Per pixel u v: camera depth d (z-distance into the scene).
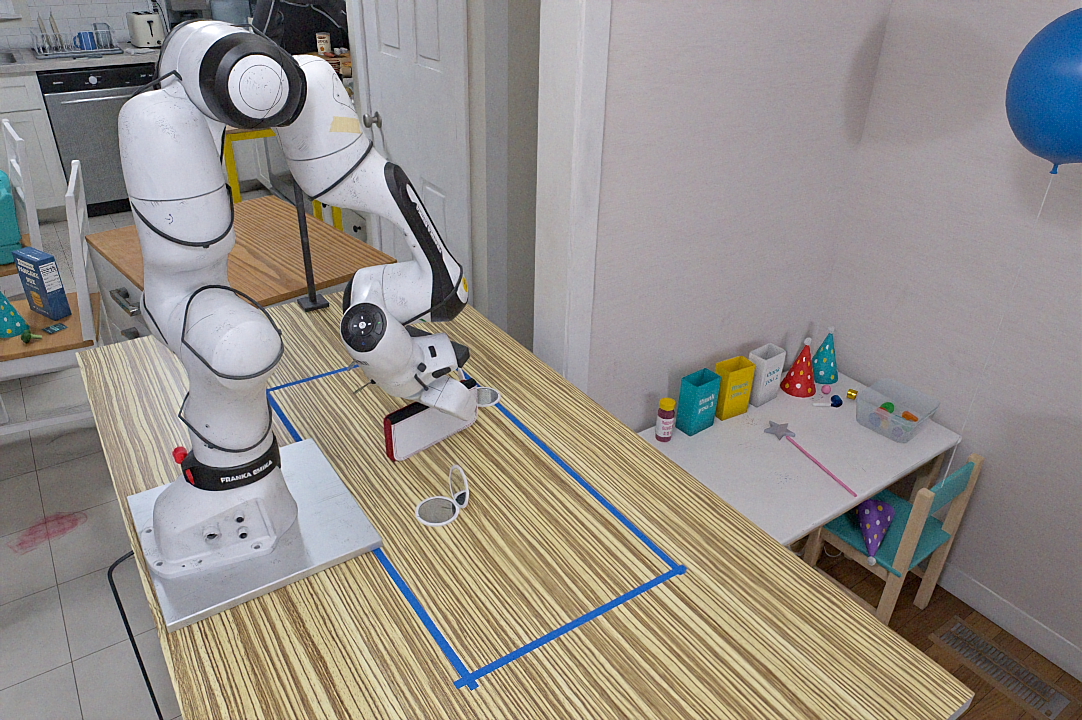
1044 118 1.311
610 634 1.033
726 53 1.645
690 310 1.947
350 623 1.037
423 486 1.290
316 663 0.980
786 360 2.313
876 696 0.957
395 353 1.109
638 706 0.938
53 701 1.816
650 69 1.546
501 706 0.934
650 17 1.491
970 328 1.944
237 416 1.037
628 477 1.325
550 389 1.565
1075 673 1.939
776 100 1.799
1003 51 1.708
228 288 0.993
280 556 1.119
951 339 1.994
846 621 1.061
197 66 0.840
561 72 1.482
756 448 1.934
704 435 1.978
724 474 1.840
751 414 2.068
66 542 2.274
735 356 2.149
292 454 1.329
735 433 1.989
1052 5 1.604
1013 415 1.910
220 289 1.011
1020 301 1.823
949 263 1.944
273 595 1.076
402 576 1.114
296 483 1.262
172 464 1.323
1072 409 1.789
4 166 4.235
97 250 2.240
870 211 2.090
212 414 1.020
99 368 1.590
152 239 0.906
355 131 0.999
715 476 1.833
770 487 1.802
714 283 1.956
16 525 2.330
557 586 1.105
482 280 2.655
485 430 1.435
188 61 0.853
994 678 1.933
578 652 1.006
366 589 1.090
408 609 1.061
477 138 2.427
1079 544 1.856
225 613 1.046
